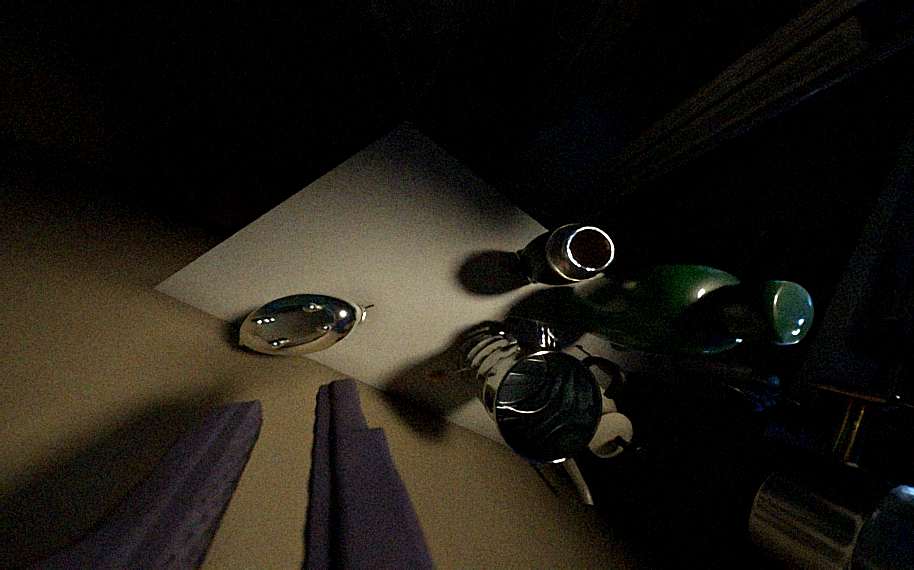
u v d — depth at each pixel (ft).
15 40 0.996
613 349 1.177
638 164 1.344
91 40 1.120
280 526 0.303
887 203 1.667
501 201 1.011
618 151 1.349
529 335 1.032
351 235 0.826
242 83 1.658
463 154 3.523
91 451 0.273
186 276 0.687
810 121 3.723
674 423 0.890
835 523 0.534
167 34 1.265
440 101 3.524
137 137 1.489
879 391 0.696
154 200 1.828
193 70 1.438
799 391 1.268
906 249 1.552
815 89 0.988
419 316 0.889
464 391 0.933
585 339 1.125
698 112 1.020
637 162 1.337
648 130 1.173
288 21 1.579
